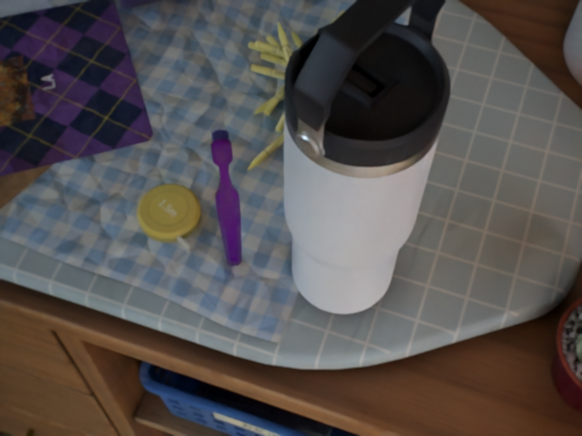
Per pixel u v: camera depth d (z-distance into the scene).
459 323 0.645
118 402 0.926
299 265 0.613
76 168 0.712
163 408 1.001
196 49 0.773
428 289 0.658
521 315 0.652
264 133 0.729
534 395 0.651
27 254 0.674
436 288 0.659
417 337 0.640
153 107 0.742
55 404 1.014
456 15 0.792
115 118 0.734
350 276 0.585
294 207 0.533
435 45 0.775
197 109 0.741
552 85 0.753
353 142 0.439
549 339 0.673
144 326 0.679
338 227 0.515
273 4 0.799
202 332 0.643
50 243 0.678
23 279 0.669
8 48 0.769
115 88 0.748
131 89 0.749
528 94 0.748
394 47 0.476
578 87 0.791
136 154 0.719
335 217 0.505
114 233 0.682
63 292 0.663
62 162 0.715
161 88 0.752
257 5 0.798
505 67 0.762
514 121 0.734
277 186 0.703
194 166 0.713
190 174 0.709
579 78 0.789
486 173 0.709
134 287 0.660
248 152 0.719
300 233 0.551
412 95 0.460
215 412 0.870
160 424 0.992
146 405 1.003
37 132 0.725
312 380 0.657
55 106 0.738
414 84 0.463
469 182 0.705
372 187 0.472
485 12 0.836
